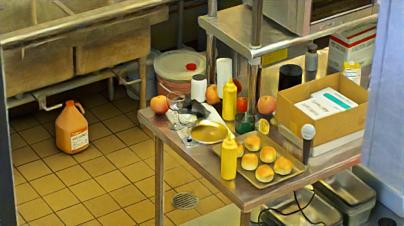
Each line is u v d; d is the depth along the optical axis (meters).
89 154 5.396
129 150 5.441
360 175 4.683
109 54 5.190
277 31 3.899
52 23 4.864
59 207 4.974
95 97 5.926
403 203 4.472
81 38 4.875
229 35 3.857
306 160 3.699
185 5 6.108
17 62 4.710
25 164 5.295
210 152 3.775
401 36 1.622
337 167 3.737
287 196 4.472
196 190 5.135
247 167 3.660
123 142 5.509
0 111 1.897
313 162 3.735
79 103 5.355
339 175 4.619
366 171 4.587
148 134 5.587
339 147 3.829
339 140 3.810
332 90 3.976
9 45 4.635
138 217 4.923
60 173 5.232
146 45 5.314
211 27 3.945
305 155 3.686
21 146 5.444
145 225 4.869
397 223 4.492
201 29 5.960
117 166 5.304
